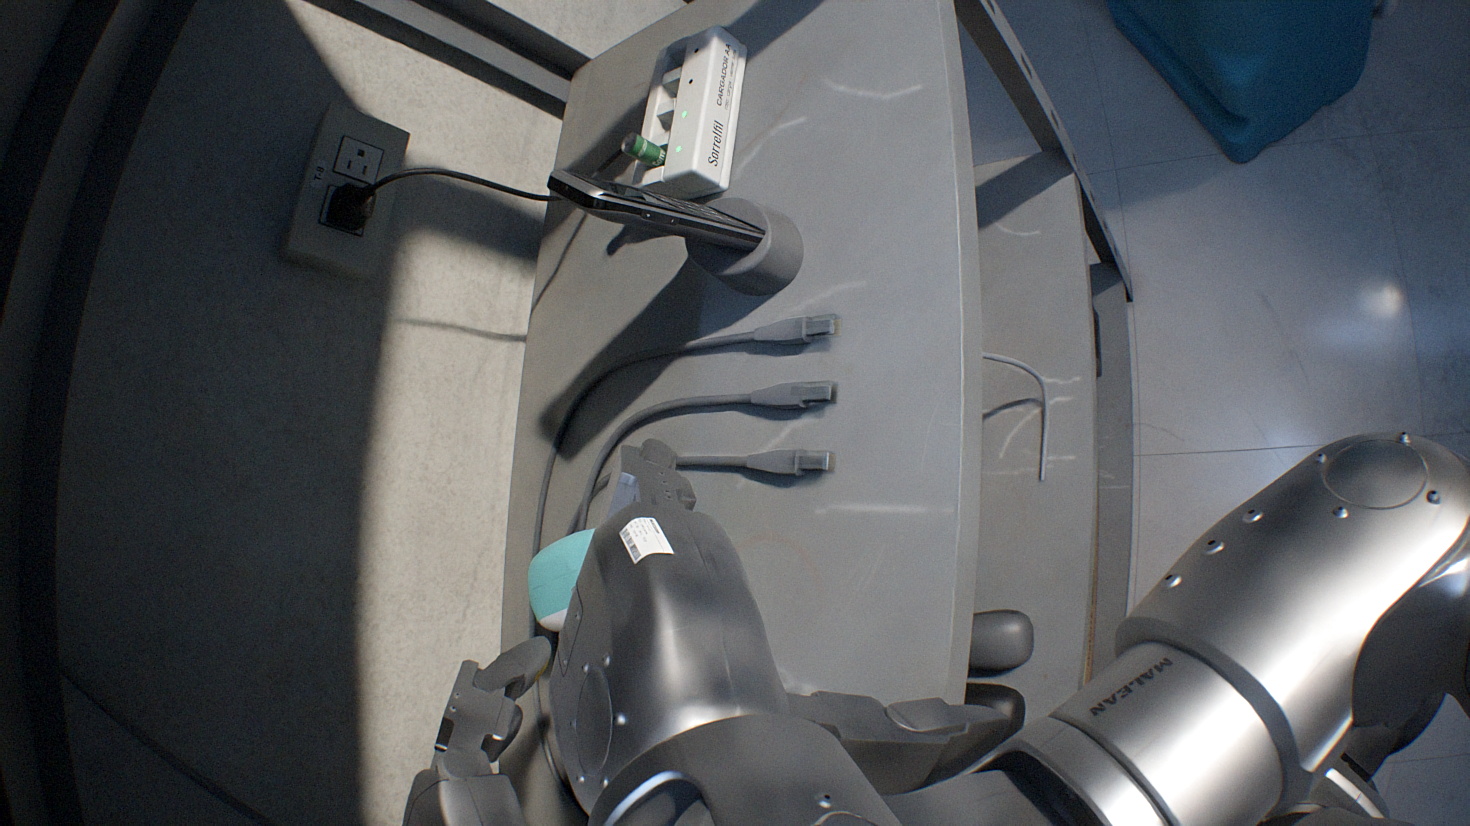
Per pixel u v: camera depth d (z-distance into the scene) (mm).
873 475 316
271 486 391
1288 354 807
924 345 311
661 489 207
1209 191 929
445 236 517
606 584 160
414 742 446
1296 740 83
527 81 560
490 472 537
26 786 157
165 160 332
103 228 280
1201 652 105
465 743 215
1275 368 819
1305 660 89
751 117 418
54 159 149
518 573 491
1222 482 851
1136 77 1039
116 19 162
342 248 410
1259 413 828
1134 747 98
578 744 148
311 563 408
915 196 328
